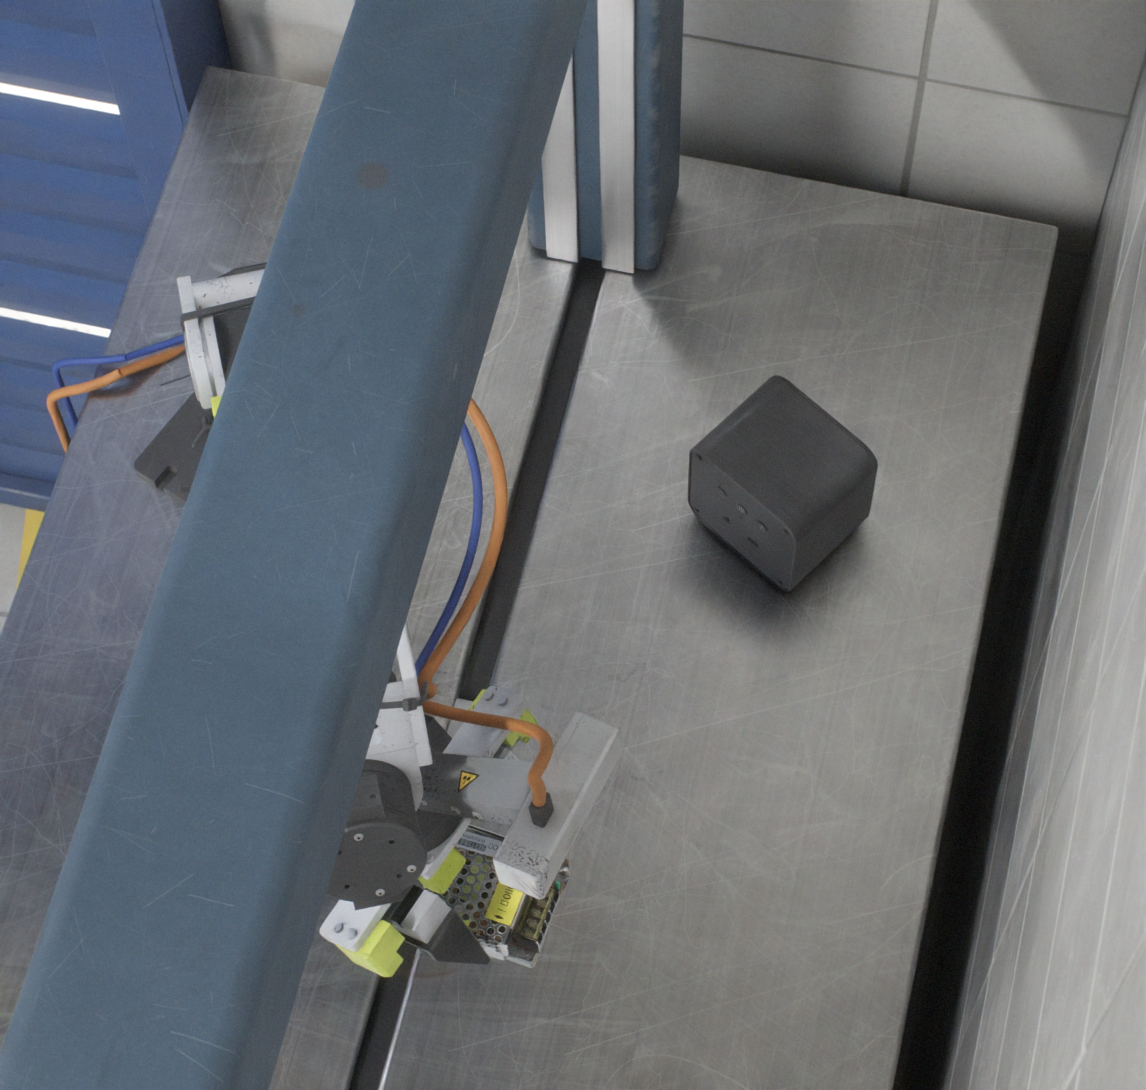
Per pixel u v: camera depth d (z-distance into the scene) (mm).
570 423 1791
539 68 1216
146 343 1824
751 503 1670
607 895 1650
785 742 1691
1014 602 2060
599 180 1752
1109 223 1813
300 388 1135
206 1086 1009
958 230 1850
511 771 1361
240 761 1064
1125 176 1725
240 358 1145
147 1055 1013
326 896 1654
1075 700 1203
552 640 1724
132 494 1775
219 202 1872
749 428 1679
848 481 1667
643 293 1833
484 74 1202
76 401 2448
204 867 1045
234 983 1025
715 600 1734
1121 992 778
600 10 1588
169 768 1063
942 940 2088
